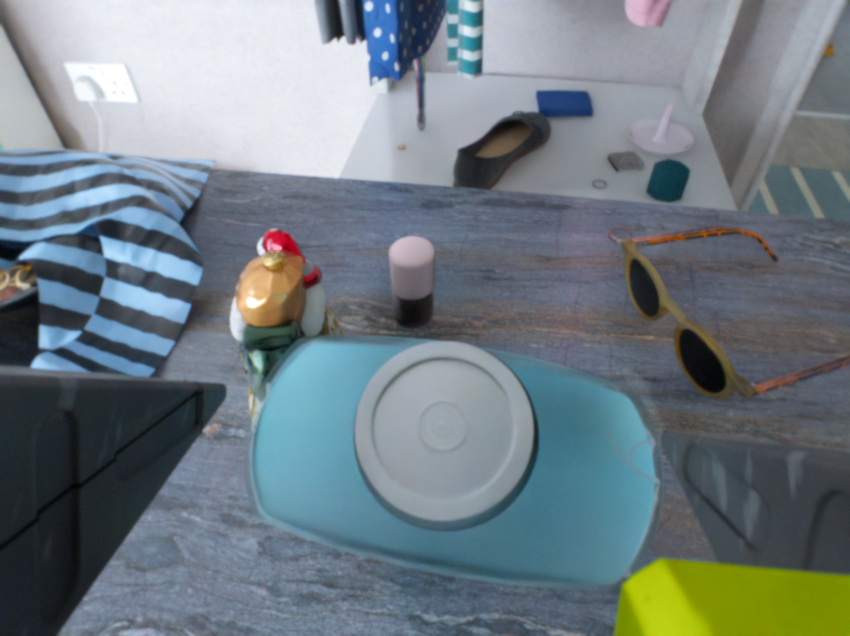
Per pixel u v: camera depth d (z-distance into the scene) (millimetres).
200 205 522
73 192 425
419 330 412
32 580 55
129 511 73
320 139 1225
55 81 1216
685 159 842
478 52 577
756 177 1113
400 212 509
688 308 423
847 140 2330
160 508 321
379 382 79
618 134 893
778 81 971
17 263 410
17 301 375
